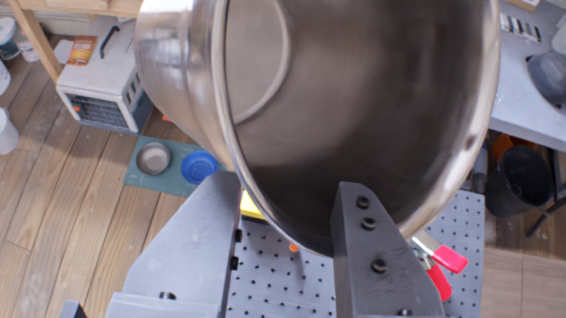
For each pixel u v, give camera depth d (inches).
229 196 6.38
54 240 54.03
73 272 52.32
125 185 59.00
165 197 58.72
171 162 61.15
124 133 62.85
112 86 52.95
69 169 59.27
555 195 52.01
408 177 9.58
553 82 32.90
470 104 9.39
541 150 68.38
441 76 10.05
